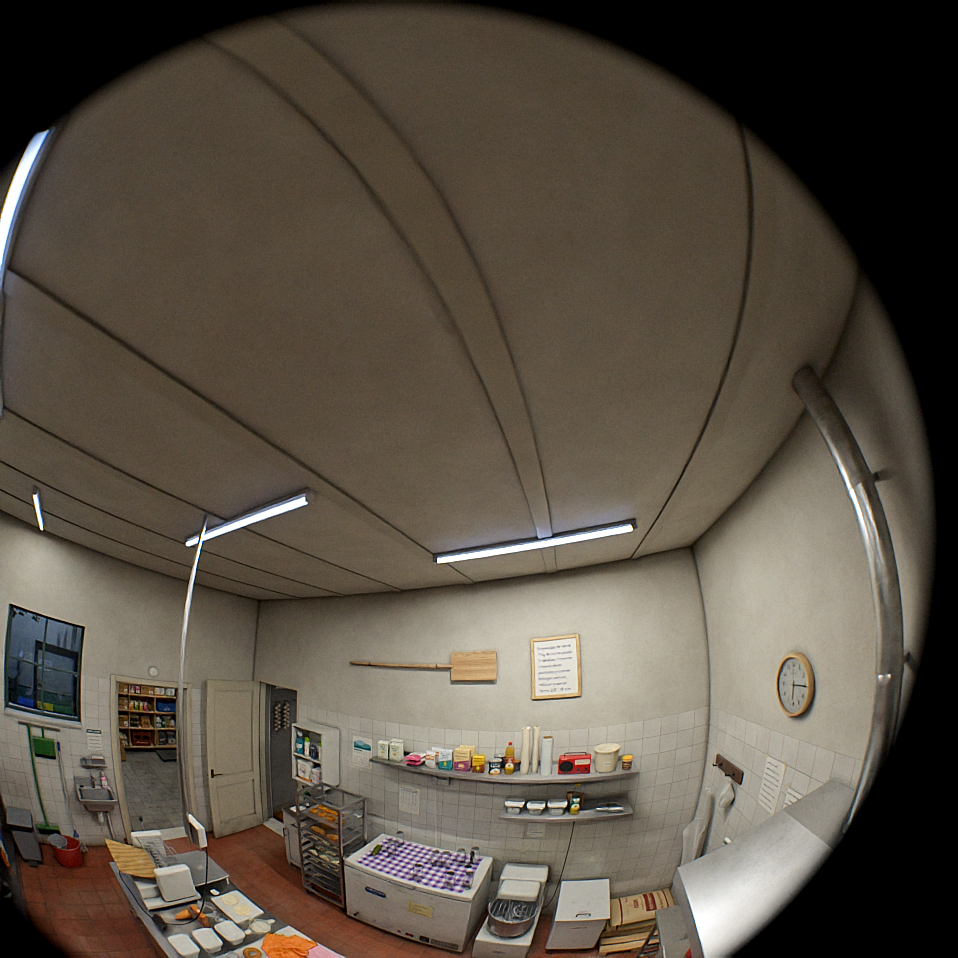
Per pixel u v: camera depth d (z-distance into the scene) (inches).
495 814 69.20
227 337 20.31
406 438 34.52
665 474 36.56
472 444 35.10
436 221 12.29
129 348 18.20
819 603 14.31
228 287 15.92
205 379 24.30
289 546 70.95
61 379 18.04
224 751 108.07
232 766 108.34
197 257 12.80
